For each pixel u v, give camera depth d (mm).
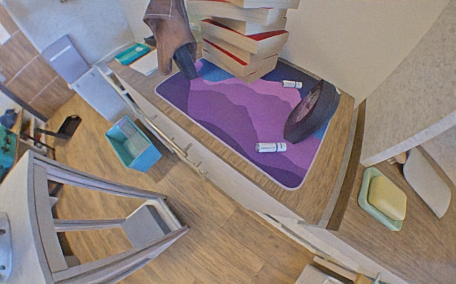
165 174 1036
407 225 128
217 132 229
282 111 254
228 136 225
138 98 401
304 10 226
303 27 258
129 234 611
